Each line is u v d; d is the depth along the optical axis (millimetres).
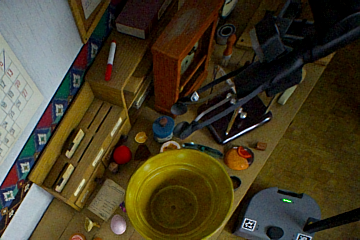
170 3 676
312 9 350
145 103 880
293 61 365
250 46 780
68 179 803
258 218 1217
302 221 1153
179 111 536
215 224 642
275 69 379
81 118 815
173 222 782
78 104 764
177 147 784
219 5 583
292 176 1333
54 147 777
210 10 585
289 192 1233
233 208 733
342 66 1338
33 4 508
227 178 633
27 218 893
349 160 1259
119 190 865
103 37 729
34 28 537
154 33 679
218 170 653
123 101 742
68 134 802
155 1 657
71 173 799
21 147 688
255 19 787
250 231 1220
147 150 849
